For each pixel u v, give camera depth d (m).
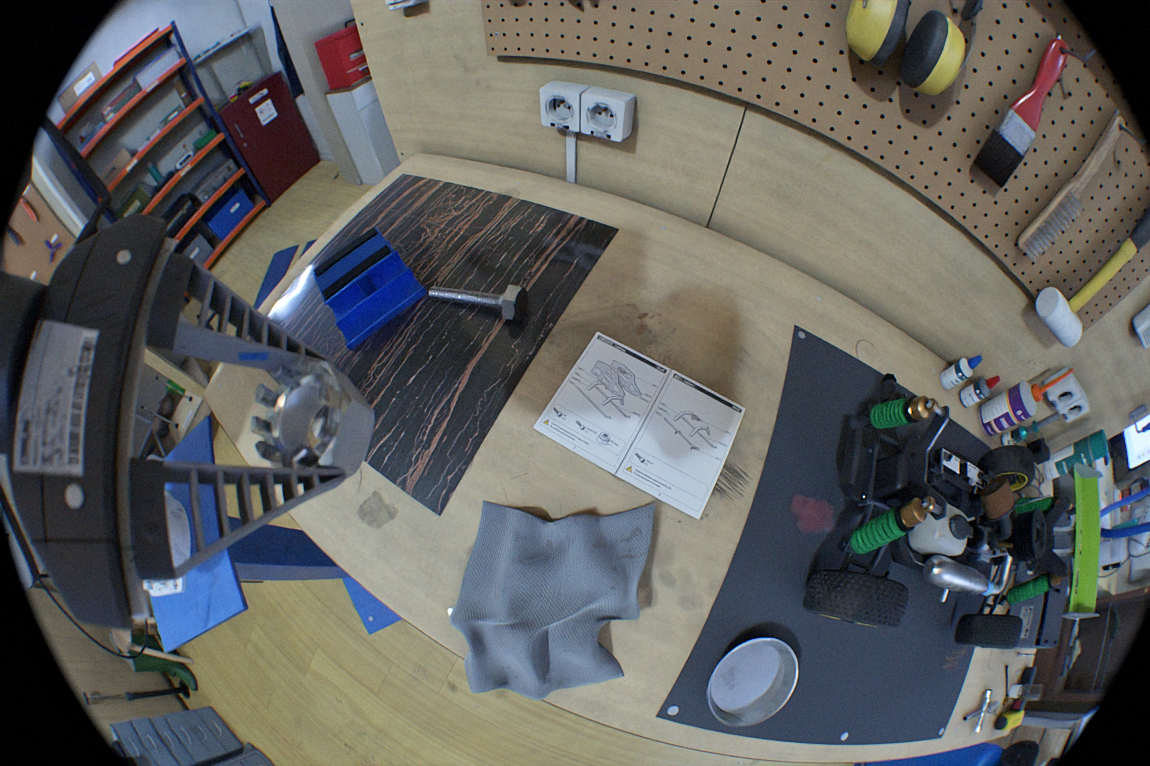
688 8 0.260
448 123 0.584
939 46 0.114
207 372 1.316
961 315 0.390
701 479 0.377
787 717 0.246
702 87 0.364
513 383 0.423
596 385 0.425
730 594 0.321
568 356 0.442
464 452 0.384
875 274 0.454
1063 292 0.195
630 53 0.343
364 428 0.129
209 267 1.728
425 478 0.369
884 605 0.197
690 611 0.316
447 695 0.847
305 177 2.149
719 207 0.524
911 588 0.302
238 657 0.729
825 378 0.438
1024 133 0.119
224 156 1.526
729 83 0.327
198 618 0.234
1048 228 0.157
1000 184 0.187
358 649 0.880
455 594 0.317
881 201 0.357
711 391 0.424
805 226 0.467
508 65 0.433
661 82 0.383
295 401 0.121
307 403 0.129
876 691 0.242
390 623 0.936
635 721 0.259
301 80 1.203
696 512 0.361
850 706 0.239
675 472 0.380
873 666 0.261
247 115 1.347
